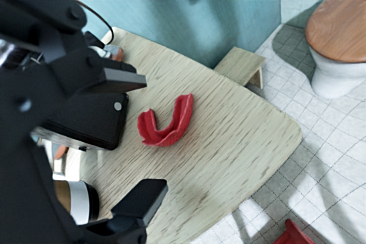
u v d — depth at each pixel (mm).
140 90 188
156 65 192
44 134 122
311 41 401
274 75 881
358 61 320
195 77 145
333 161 541
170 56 183
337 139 560
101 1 399
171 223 101
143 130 143
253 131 97
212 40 759
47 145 335
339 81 494
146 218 67
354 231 450
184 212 99
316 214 505
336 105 608
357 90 582
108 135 152
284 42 914
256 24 852
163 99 157
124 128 175
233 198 87
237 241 634
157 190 87
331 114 610
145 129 147
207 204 94
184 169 114
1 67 165
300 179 600
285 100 789
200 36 705
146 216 67
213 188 96
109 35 425
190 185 106
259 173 85
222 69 807
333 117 600
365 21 339
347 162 513
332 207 488
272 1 789
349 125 552
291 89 788
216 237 698
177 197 107
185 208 100
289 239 434
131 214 67
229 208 86
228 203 87
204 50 775
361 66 349
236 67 761
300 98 739
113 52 247
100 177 166
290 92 786
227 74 776
